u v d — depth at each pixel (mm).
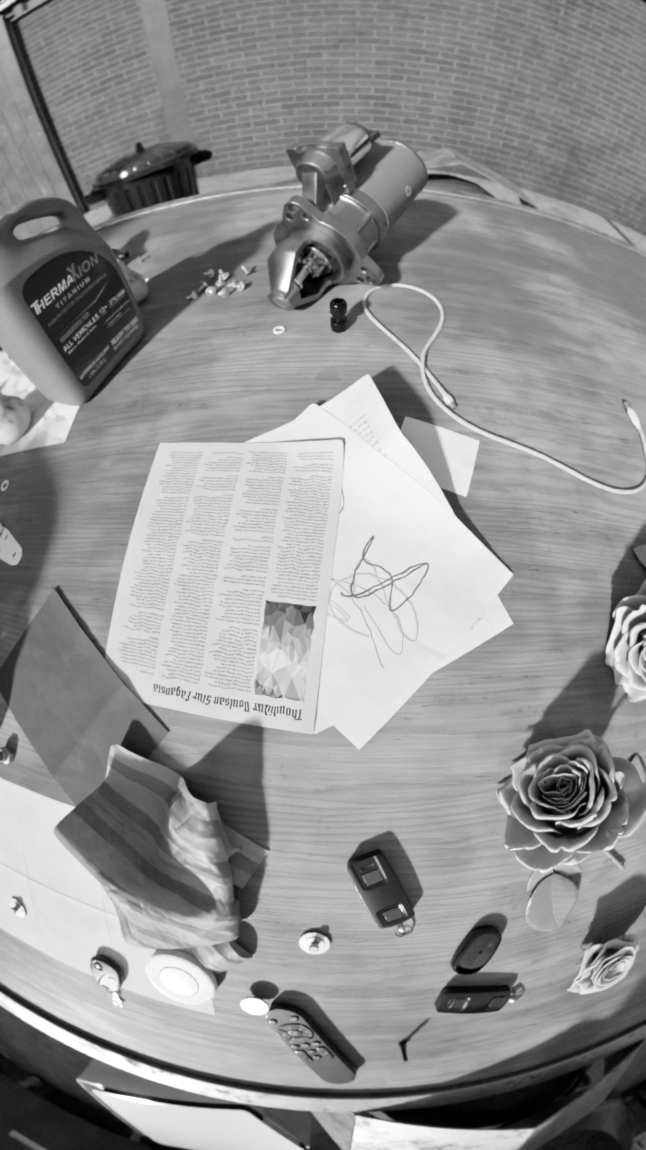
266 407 398
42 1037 412
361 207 338
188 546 355
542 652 328
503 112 1071
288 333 432
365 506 360
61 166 1174
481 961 237
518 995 227
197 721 315
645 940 229
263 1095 167
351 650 330
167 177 835
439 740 310
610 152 1073
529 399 404
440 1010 218
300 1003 234
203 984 227
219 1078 182
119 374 423
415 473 338
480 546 348
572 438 390
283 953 254
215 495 368
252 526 359
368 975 246
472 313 447
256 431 389
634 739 302
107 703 315
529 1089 155
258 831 290
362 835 289
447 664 327
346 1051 209
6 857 262
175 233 547
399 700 319
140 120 1061
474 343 429
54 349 309
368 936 260
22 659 325
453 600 340
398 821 292
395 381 407
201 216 568
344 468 365
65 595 344
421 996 235
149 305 466
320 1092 180
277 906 269
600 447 389
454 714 316
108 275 312
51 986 208
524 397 405
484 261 495
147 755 305
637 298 504
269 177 1634
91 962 223
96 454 388
